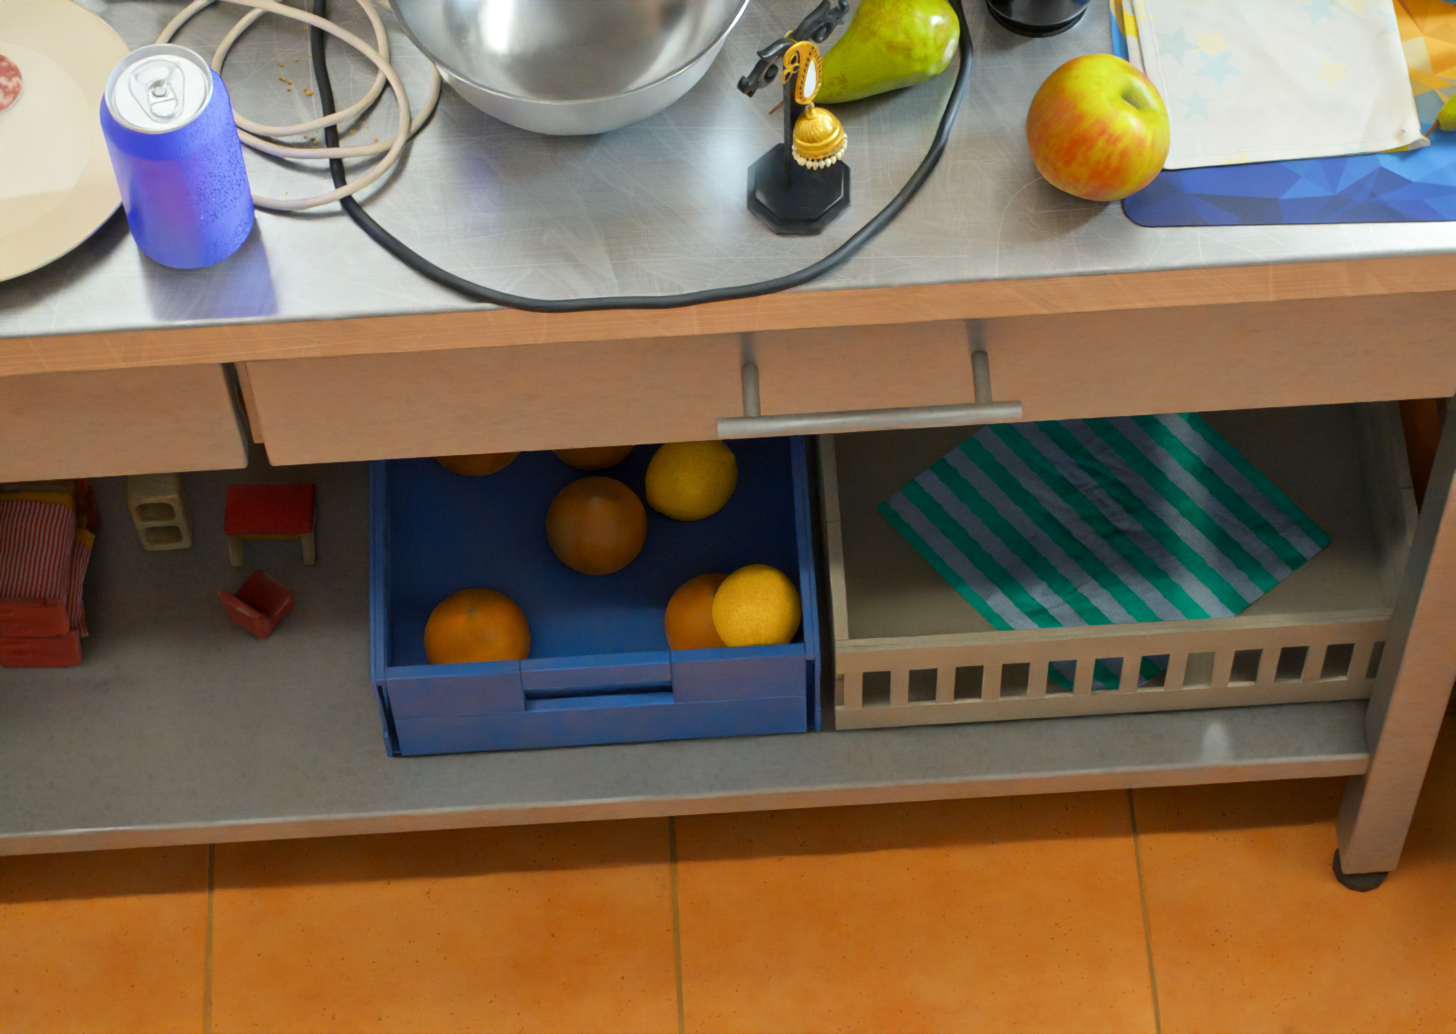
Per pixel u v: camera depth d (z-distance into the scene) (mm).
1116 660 2553
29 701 2571
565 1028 2654
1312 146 1958
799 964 2674
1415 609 2330
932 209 1948
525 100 1885
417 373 2028
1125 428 2648
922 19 1942
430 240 1945
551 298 1925
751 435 2019
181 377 2019
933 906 2695
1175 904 2691
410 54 2007
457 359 2018
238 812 2524
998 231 1939
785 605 2470
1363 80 1976
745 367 2037
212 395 2036
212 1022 2663
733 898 2702
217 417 2056
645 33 2008
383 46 2000
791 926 2690
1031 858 2713
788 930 2688
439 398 2051
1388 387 2096
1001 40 2003
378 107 1990
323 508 2644
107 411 2044
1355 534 2601
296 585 2613
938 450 2643
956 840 2721
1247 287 1945
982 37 2004
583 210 1952
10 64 1996
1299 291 1951
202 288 1933
